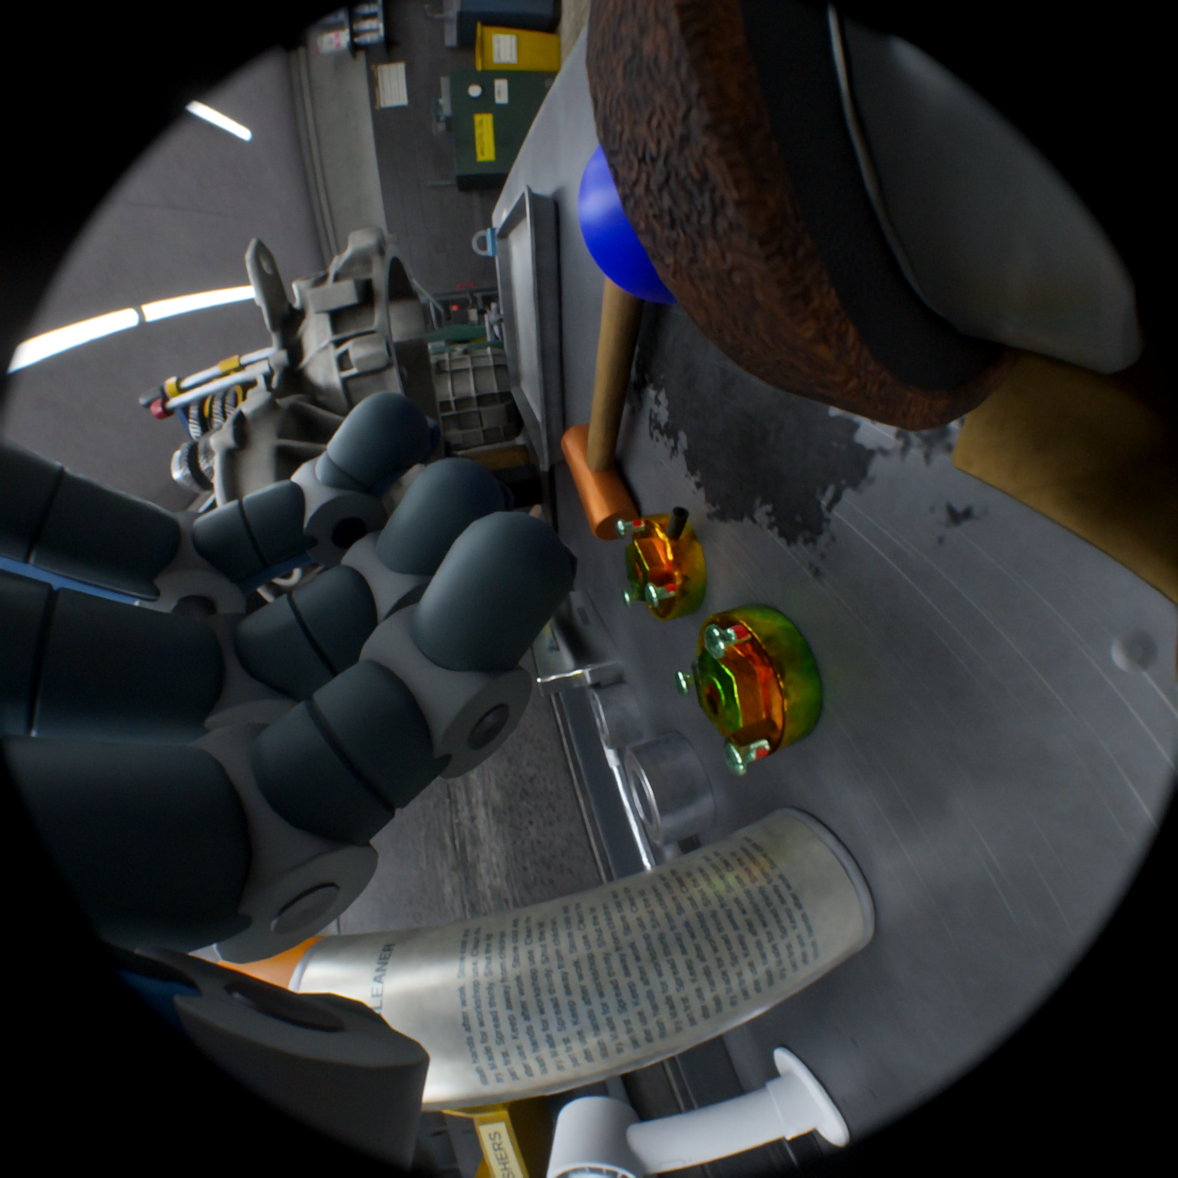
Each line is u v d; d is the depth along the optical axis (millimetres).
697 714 206
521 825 459
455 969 76
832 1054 88
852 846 93
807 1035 108
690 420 148
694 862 110
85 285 466
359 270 276
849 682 93
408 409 81
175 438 1052
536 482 625
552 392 360
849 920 79
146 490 899
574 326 278
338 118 1637
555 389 359
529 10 1146
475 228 2821
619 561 303
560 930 89
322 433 285
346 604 66
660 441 182
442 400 688
